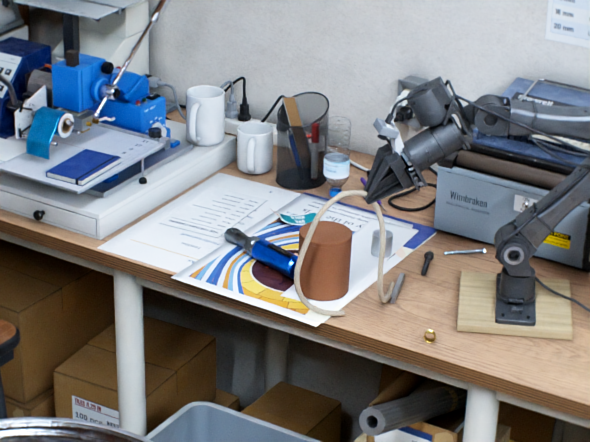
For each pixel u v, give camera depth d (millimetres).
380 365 3663
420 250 2996
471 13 3172
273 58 3494
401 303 2792
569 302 2772
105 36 3588
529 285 2730
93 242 2998
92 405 3469
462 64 3230
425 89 2594
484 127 2597
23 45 3525
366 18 3318
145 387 3432
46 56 3524
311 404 3569
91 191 3065
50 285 3577
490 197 2969
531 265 2946
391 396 3004
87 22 3614
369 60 3355
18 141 3124
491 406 2660
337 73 3414
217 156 3321
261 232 3053
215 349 3664
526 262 2693
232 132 3532
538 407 2614
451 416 3048
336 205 3180
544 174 2909
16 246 3766
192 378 3582
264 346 3844
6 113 3326
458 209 3020
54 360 3619
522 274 2705
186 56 3631
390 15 3282
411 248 3001
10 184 3108
